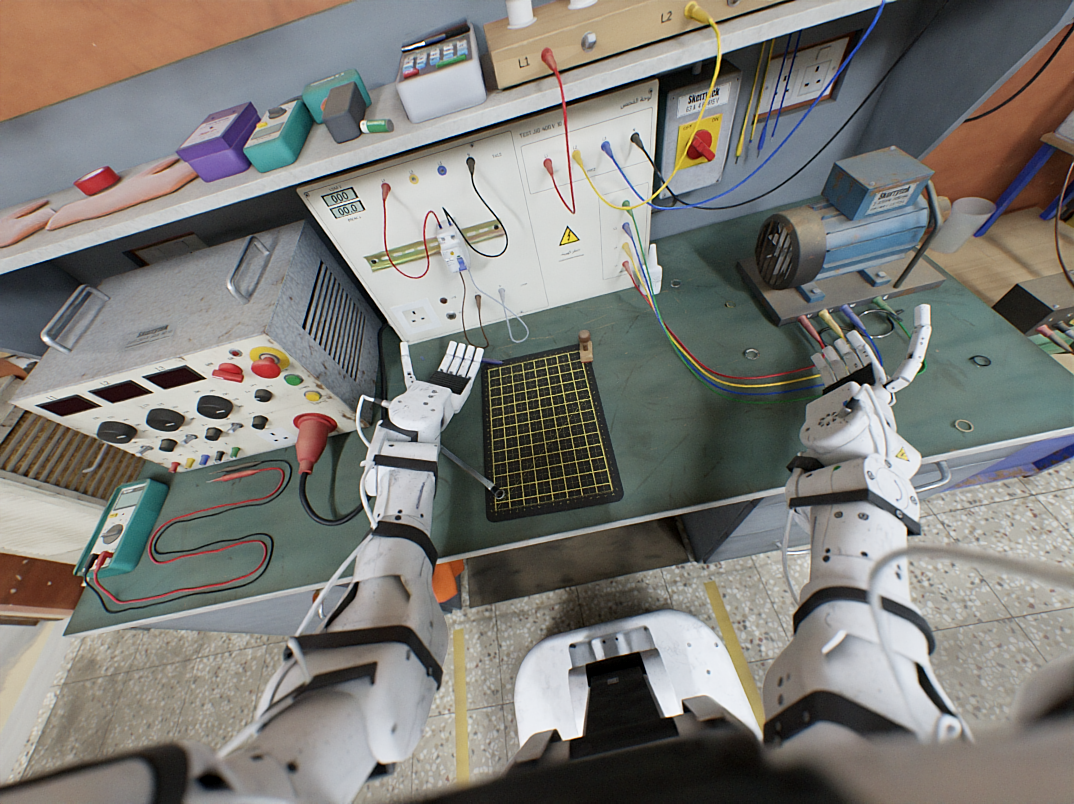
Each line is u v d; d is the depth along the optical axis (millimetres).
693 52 486
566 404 751
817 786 66
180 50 599
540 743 384
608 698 588
